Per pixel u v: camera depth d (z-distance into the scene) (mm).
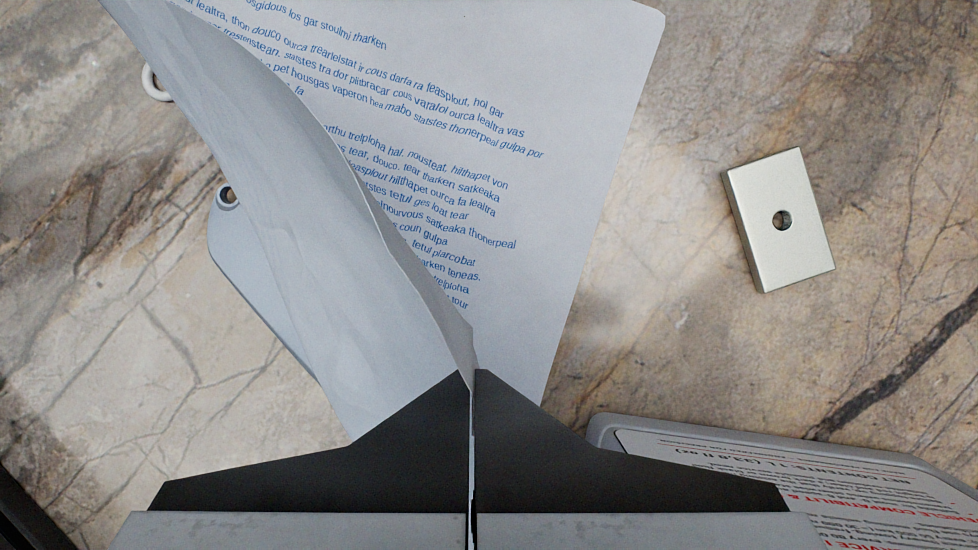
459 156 271
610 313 281
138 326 281
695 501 85
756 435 273
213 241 263
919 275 280
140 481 287
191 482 87
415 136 270
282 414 284
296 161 169
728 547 75
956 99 274
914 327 282
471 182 274
